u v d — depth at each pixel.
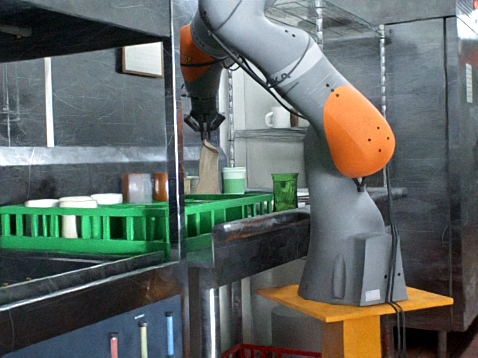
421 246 3.368
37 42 1.463
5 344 0.908
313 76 1.427
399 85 3.395
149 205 1.687
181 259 1.286
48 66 1.935
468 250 3.412
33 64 1.887
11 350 0.917
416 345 3.610
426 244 3.355
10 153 1.792
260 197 1.728
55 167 1.914
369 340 1.516
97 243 1.455
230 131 2.814
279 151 3.294
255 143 3.071
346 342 1.491
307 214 1.597
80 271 1.099
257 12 1.384
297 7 2.655
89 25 1.387
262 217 1.409
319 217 1.507
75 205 1.519
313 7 2.782
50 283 1.040
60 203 1.540
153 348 1.201
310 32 3.627
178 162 1.282
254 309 3.038
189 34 1.729
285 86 1.445
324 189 1.530
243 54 1.430
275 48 1.402
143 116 2.330
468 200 3.433
